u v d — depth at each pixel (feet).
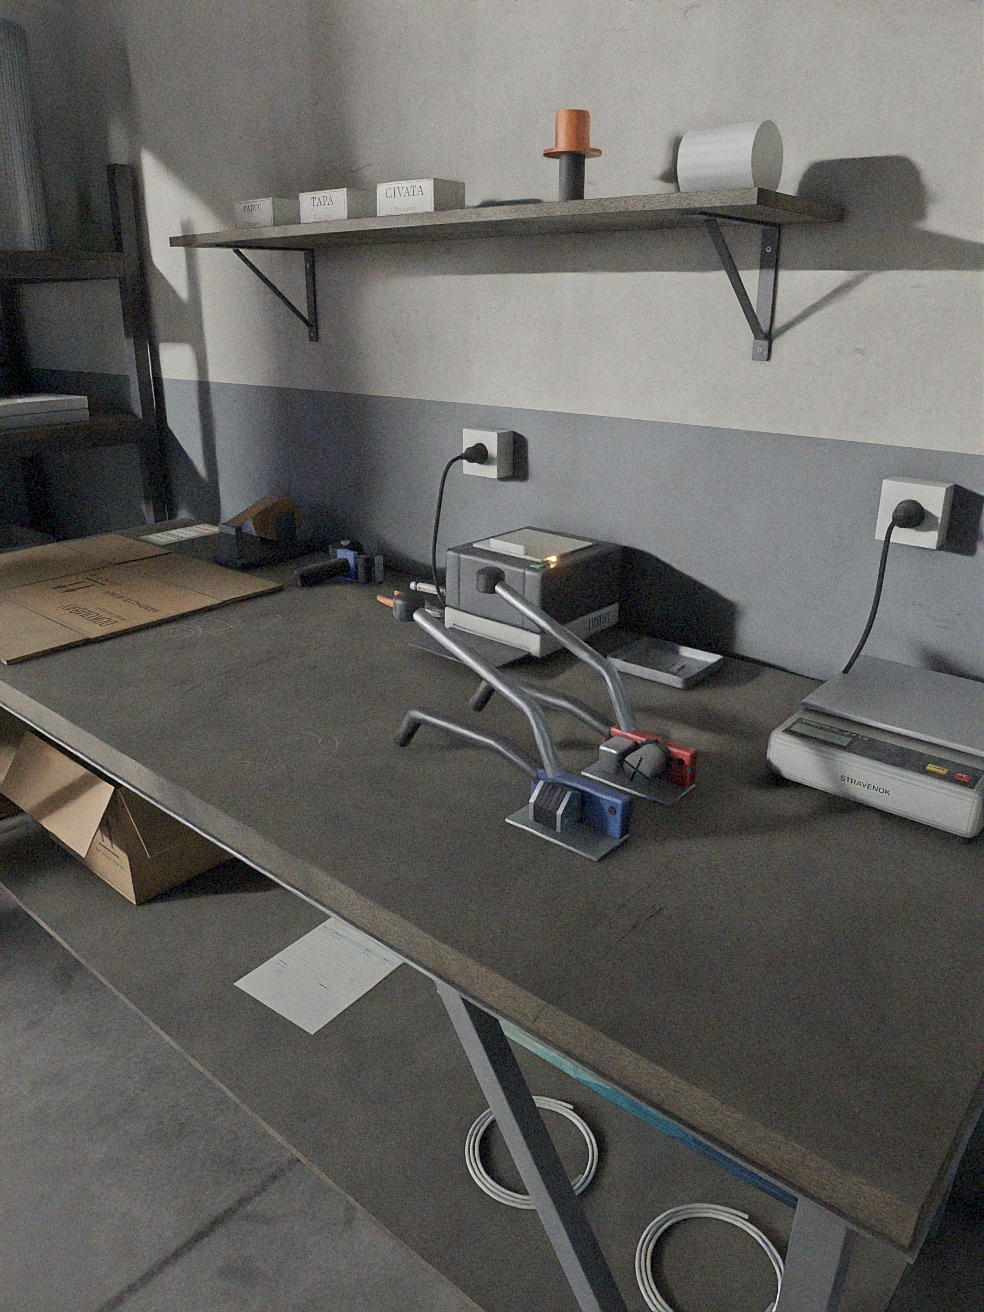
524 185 4.876
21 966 6.591
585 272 4.784
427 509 6.018
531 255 4.970
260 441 6.990
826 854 3.058
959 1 3.382
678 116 4.231
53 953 6.735
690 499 4.751
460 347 5.469
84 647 4.880
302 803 3.368
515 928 2.698
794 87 3.865
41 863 6.693
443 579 6.097
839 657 4.453
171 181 6.858
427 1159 4.374
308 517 6.855
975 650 4.025
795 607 4.534
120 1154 5.109
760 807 3.348
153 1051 5.852
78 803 6.062
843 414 4.125
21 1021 6.072
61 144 7.729
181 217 6.894
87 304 8.126
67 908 6.194
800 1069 2.185
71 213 7.909
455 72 4.958
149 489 7.875
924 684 3.781
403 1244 3.976
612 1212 4.106
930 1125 2.021
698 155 3.631
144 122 6.885
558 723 4.017
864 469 4.131
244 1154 5.132
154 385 7.751
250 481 7.212
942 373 3.807
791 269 4.096
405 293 5.635
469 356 5.443
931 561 4.048
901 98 3.612
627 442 4.903
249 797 3.406
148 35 6.580
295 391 6.564
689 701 4.241
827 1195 1.974
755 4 3.867
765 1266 3.849
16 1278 4.393
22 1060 5.748
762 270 4.163
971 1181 4.723
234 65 6.073
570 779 3.207
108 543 6.889
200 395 7.346
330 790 3.460
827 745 3.343
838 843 3.120
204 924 6.058
